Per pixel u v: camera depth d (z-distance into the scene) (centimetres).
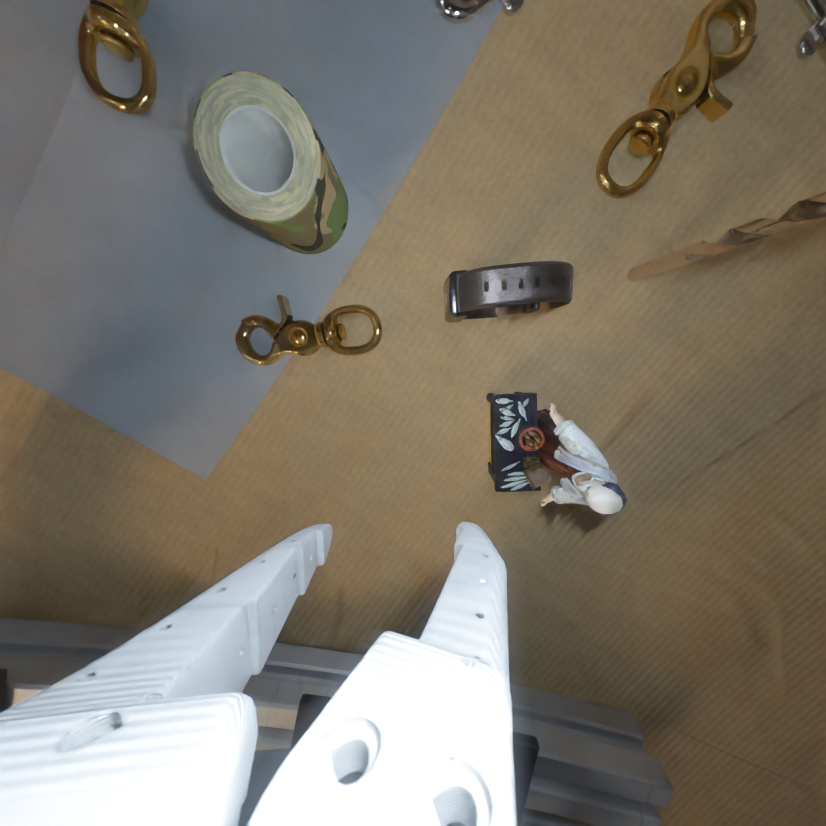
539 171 19.4
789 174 19.6
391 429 22.6
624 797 23.9
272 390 22.1
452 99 18.8
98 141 19.4
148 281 20.7
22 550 24.3
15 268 20.7
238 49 18.5
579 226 20.0
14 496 23.6
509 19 18.2
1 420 22.6
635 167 19.4
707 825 28.6
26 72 18.9
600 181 18.4
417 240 20.2
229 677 6.7
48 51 18.7
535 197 19.7
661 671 26.1
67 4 18.3
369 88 18.7
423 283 20.6
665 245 20.2
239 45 18.5
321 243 19.0
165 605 25.3
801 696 26.3
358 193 19.6
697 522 23.8
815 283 20.7
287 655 24.9
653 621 25.3
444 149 19.3
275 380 21.8
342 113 18.9
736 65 18.1
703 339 21.3
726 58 17.9
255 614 7.2
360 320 21.1
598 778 22.8
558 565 24.6
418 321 21.1
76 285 20.8
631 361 21.6
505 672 5.5
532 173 19.5
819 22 17.8
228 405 22.2
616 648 25.8
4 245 20.5
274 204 15.2
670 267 17.4
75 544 24.3
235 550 24.4
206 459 23.0
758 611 25.0
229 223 20.0
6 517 23.9
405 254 20.3
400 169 19.4
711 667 26.0
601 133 19.1
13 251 20.5
